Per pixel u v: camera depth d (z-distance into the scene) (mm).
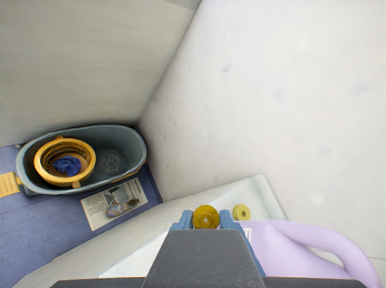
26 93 550
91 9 409
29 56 452
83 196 927
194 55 570
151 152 1027
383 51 277
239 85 472
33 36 414
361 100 306
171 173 902
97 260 360
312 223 419
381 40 276
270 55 395
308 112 367
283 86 390
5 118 613
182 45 601
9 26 382
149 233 380
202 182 713
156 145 953
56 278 376
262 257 262
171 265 50
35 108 622
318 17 322
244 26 424
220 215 186
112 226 947
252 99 453
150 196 1106
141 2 438
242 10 419
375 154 310
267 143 452
